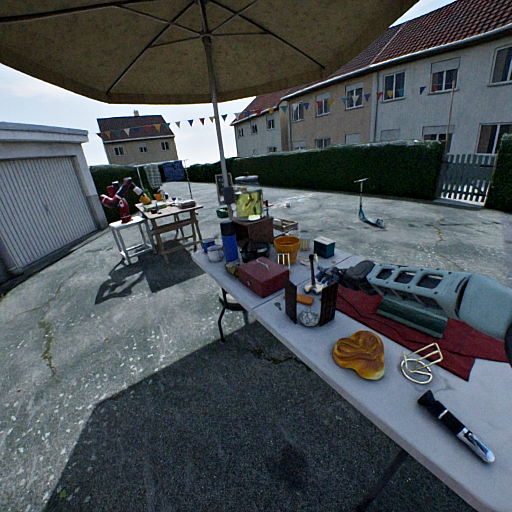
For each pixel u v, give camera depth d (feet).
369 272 1.796
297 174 27.658
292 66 6.243
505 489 0.928
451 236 9.617
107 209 19.540
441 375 1.617
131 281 8.767
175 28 4.544
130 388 4.295
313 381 4.112
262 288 2.837
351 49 4.661
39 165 12.952
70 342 5.679
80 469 2.906
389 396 1.547
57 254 13.354
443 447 1.169
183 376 4.500
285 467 2.873
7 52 2.893
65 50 3.604
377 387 1.629
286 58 5.895
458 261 7.498
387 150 17.727
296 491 2.589
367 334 1.957
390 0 3.032
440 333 1.892
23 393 4.177
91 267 10.619
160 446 3.254
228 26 4.736
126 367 4.808
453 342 1.853
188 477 2.839
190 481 2.791
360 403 1.551
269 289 2.918
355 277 1.884
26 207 12.043
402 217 12.916
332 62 5.674
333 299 2.267
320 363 1.910
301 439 3.201
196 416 3.697
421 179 16.349
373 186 19.905
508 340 0.717
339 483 2.604
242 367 4.590
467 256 7.748
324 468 2.798
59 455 3.078
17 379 4.523
